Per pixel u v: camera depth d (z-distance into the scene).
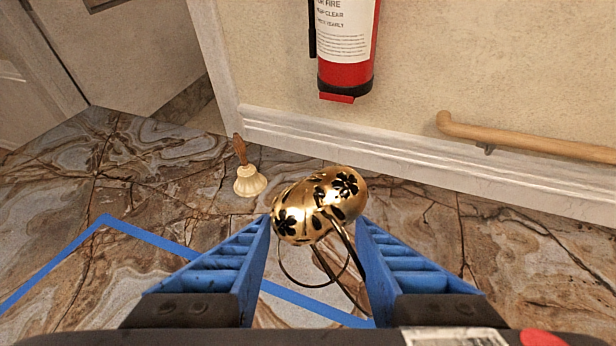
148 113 2.058
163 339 0.056
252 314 0.103
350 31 0.626
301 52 0.878
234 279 0.091
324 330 0.059
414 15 0.709
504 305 0.496
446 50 0.736
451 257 0.563
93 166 0.786
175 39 2.158
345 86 0.716
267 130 1.139
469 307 0.076
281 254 0.579
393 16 0.726
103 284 0.544
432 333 0.059
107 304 0.517
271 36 0.877
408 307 0.077
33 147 0.855
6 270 0.571
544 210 0.949
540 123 0.775
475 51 0.715
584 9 0.596
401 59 0.789
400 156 1.001
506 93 0.754
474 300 0.080
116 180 0.744
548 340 0.058
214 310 0.074
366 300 0.509
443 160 0.942
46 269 0.570
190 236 0.615
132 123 0.931
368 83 0.734
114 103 1.802
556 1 0.602
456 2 0.662
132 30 1.821
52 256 0.590
